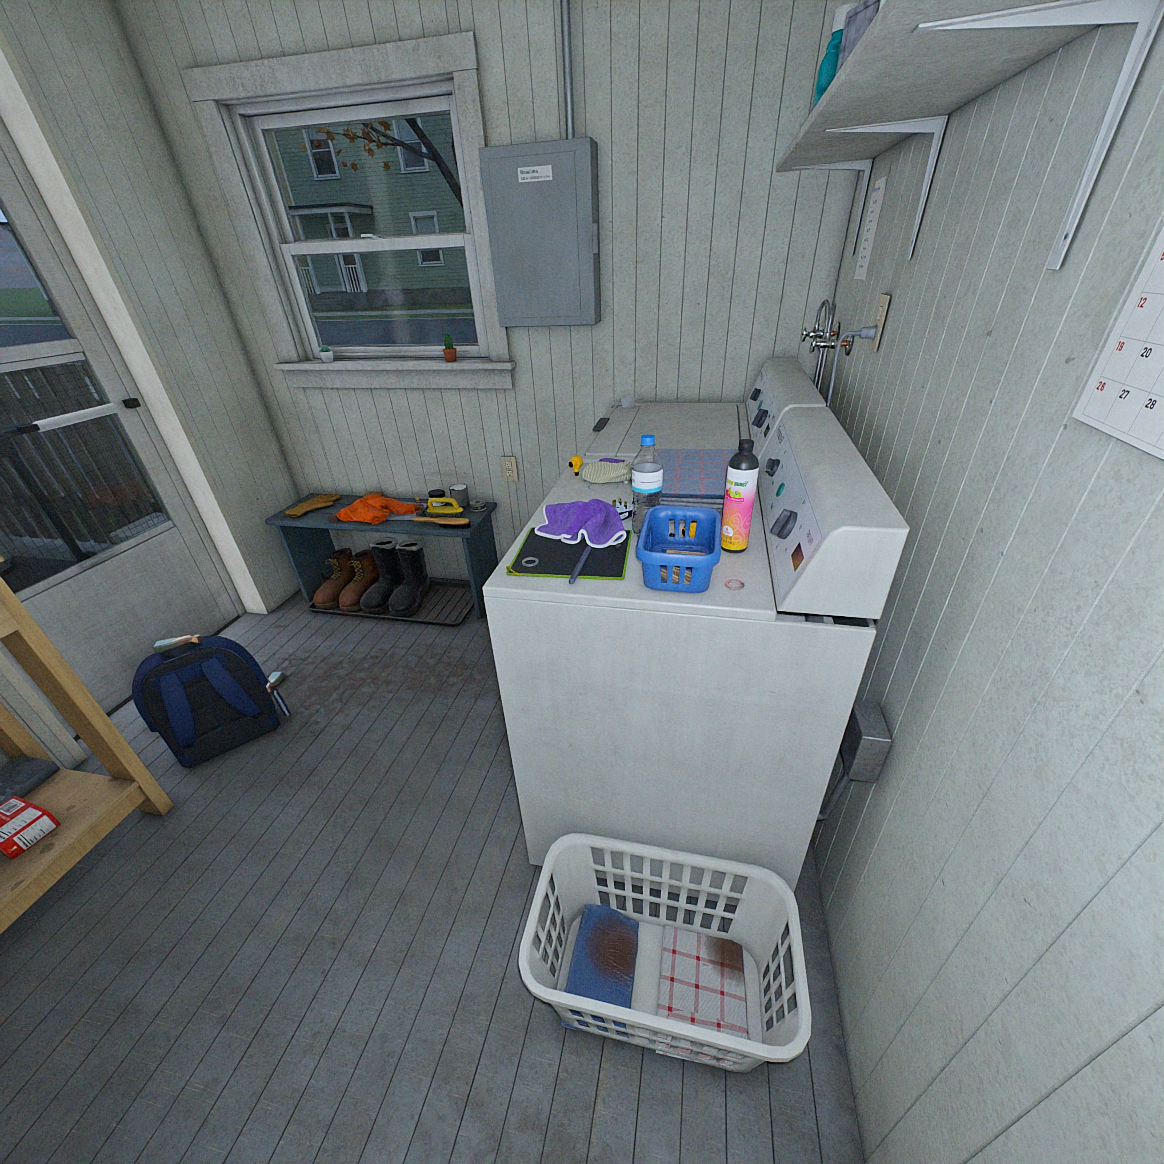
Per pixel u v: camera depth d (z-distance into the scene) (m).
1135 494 0.481
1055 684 0.560
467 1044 1.133
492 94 1.686
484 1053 1.119
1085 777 0.511
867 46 0.591
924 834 0.821
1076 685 0.531
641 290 1.878
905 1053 0.837
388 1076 1.097
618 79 1.602
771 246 1.732
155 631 2.179
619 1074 1.081
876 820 1.016
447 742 1.834
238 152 1.948
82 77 1.714
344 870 1.466
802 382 1.521
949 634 0.790
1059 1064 0.522
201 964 1.291
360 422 2.404
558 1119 1.032
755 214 1.698
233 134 1.925
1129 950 0.453
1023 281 0.685
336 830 1.570
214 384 2.208
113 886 1.467
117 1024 1.202
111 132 1.797
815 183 1.628
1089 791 0.505
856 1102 1.025
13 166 1.661
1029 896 0.577
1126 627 0.478
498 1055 1.115
